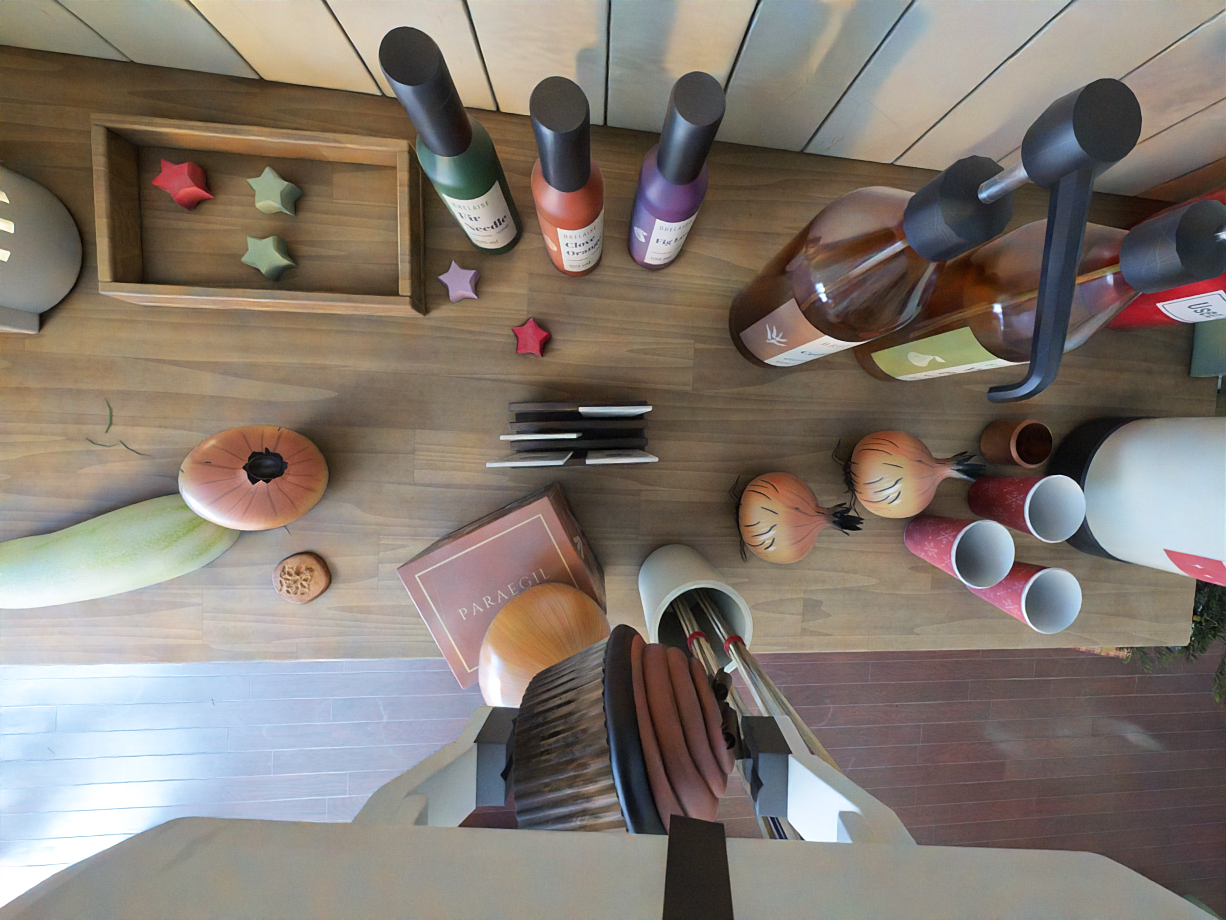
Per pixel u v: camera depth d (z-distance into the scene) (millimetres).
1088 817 1449
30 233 251
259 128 264
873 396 351
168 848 66
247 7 235
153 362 287
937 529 326
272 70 277
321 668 1126
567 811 94
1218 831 1521
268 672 1111
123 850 65
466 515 317
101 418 285
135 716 1079
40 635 288
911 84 264
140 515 245
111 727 1074
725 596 286
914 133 306
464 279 295
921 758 1359
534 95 173
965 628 373
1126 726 1448
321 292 274
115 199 261
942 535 318
